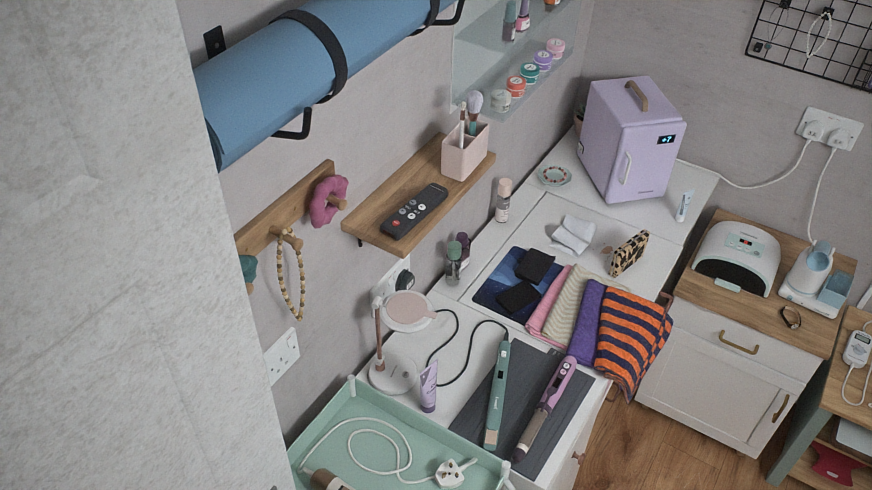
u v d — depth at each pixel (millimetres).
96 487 747
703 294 1971
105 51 544
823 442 2053
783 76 1905
